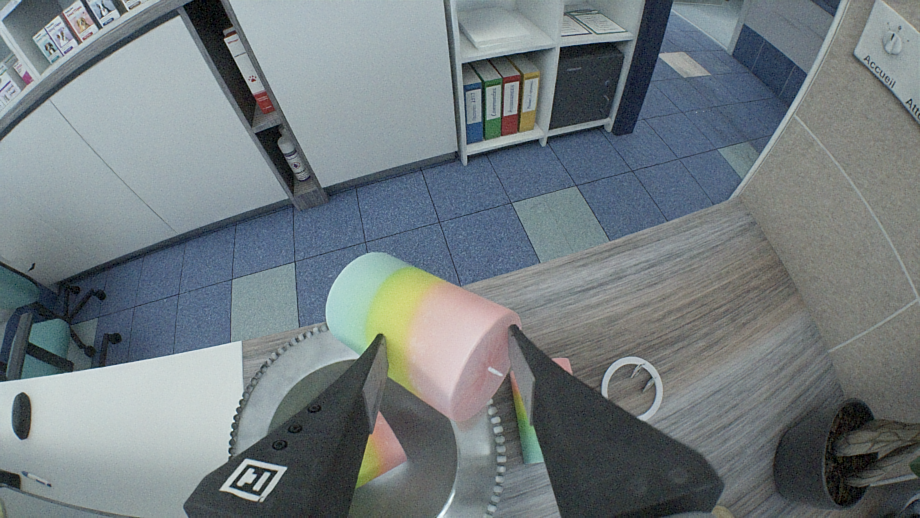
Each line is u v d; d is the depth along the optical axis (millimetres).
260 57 968
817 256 305
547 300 431
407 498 316
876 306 199
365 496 326
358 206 1549
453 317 170
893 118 139
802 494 174
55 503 254
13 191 976
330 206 1575
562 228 1331
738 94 1626
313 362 341
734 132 1462
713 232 433
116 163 1097
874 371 191
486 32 1147
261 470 83
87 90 832
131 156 1099
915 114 103
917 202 126
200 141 1152
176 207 1373
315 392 363
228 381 434
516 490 318
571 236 1305
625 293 415
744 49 1717
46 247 1294
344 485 94
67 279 1618
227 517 66
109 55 785
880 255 192
